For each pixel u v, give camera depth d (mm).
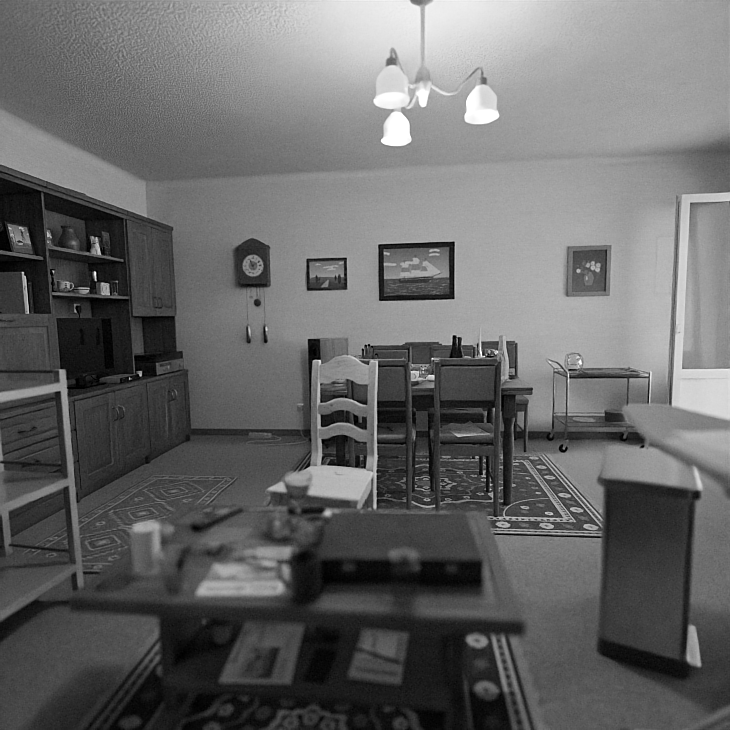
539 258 4461
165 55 2495
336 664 1397
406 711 1456
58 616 1967
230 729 1403
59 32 2273
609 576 1647
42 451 2869
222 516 1615
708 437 1176
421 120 3400
